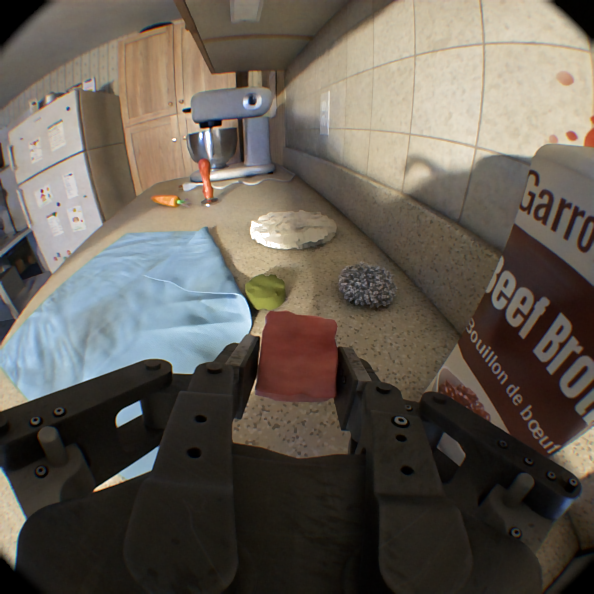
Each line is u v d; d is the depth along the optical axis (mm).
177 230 419
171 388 62
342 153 437
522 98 86
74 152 961
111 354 188
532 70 63
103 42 804
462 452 89
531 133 95
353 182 387
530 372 57
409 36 156
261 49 481
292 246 338
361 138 350
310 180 640
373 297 229
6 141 843
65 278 304
